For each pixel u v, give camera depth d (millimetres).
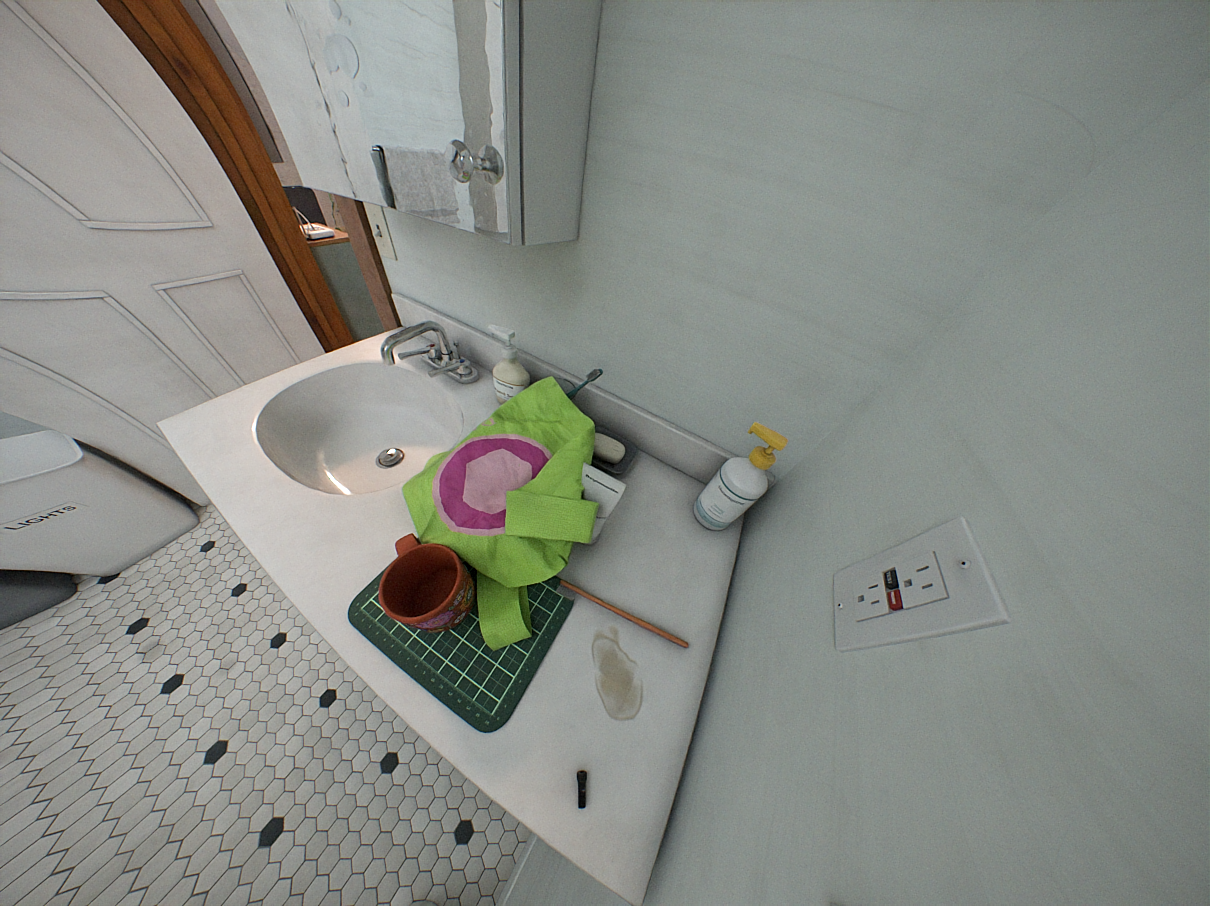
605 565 398
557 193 309
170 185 640
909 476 214
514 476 355
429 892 577
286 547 325
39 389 625
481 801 710
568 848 214
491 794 228
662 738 280
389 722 781
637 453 528
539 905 390
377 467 576
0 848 531
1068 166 164
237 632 820
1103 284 129
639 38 228
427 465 435
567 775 248
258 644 817
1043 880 74
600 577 385
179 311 758
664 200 310
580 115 275
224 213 744
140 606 790
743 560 445
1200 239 108
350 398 619
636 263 370
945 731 112
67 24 510
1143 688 74
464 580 284
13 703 632
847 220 247
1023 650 102
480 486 351
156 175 618
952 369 217
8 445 675
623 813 235
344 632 285
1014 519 128
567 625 338
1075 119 154
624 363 482
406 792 688
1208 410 86
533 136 245
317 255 1084
